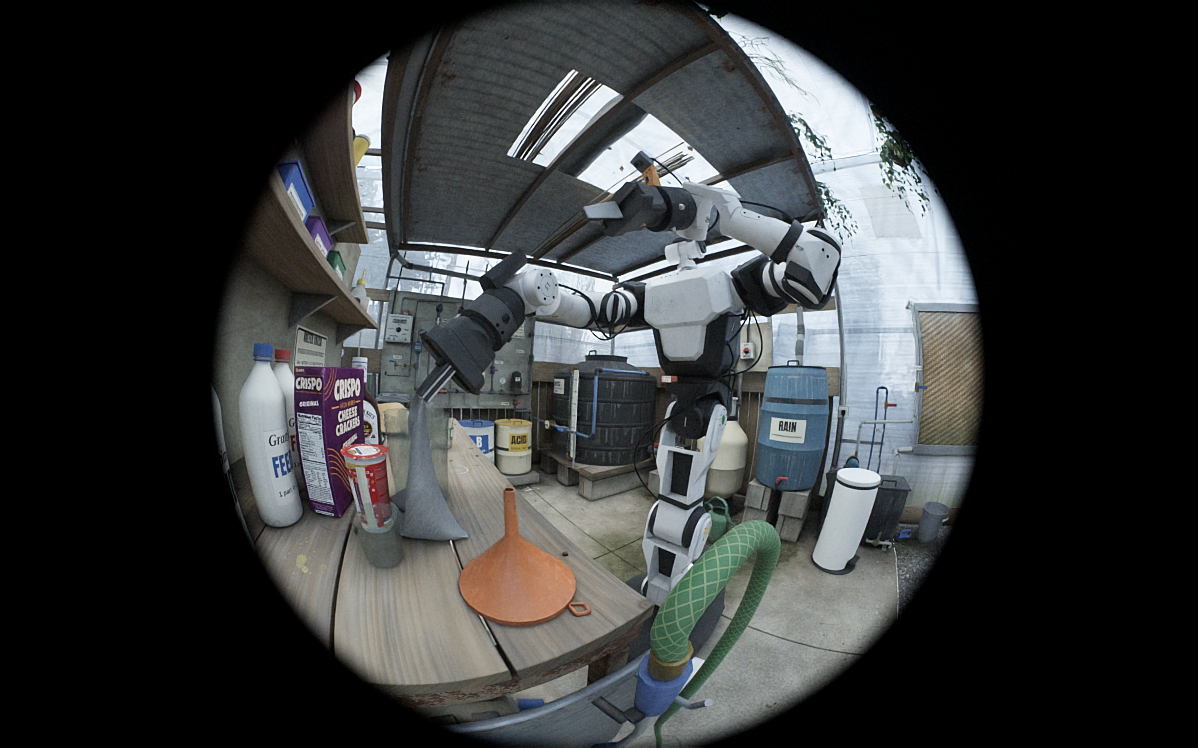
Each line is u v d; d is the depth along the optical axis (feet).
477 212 6.100
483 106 2.521
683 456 2.406
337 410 0.804
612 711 0.265
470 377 1.136
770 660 1.354
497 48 1.325
